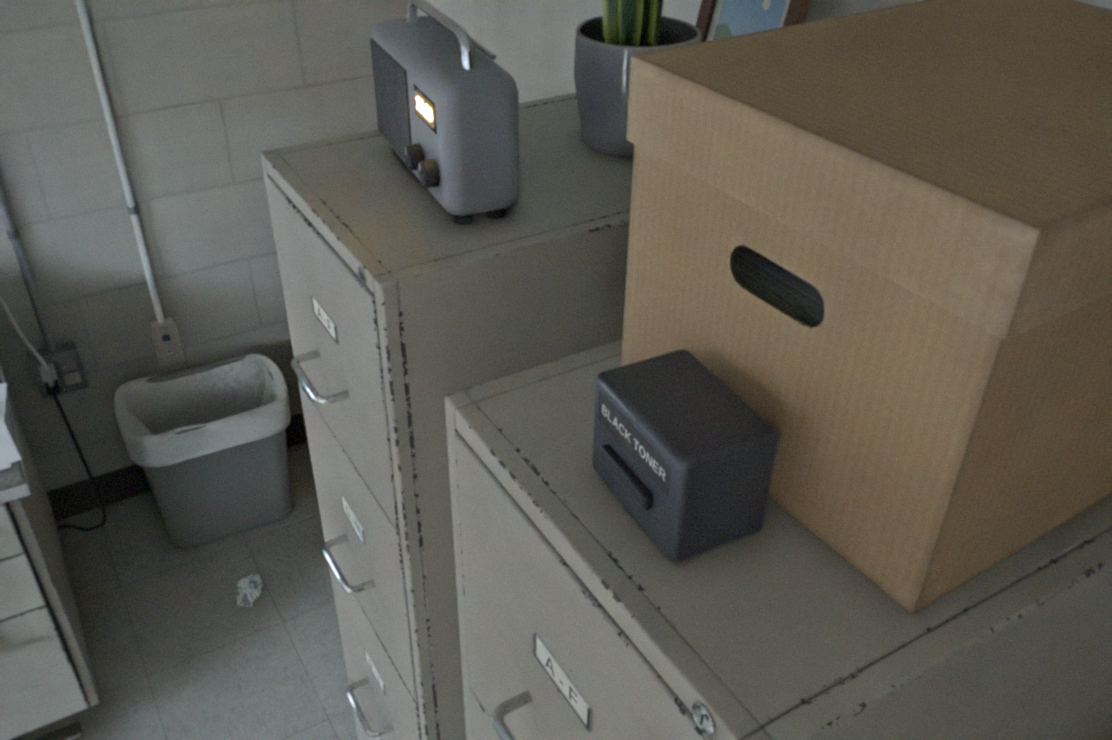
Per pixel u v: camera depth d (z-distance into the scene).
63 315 2.290
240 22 2.171
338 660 2.184
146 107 2.157
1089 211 0.456
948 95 0.589
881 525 0.589
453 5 2.161
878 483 0.580
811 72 0.623
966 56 0.657
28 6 1.949
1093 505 0.673
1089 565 0.625
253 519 2.503
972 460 0.527
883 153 0.512
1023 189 0.476
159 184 2.255
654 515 0.622
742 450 0.590
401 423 1.013
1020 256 0.450
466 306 0.981
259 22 2.192
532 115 1.298
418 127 1.018
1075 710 0.762
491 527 0.754
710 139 0.608
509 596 0.764
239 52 2.201
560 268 1.021
